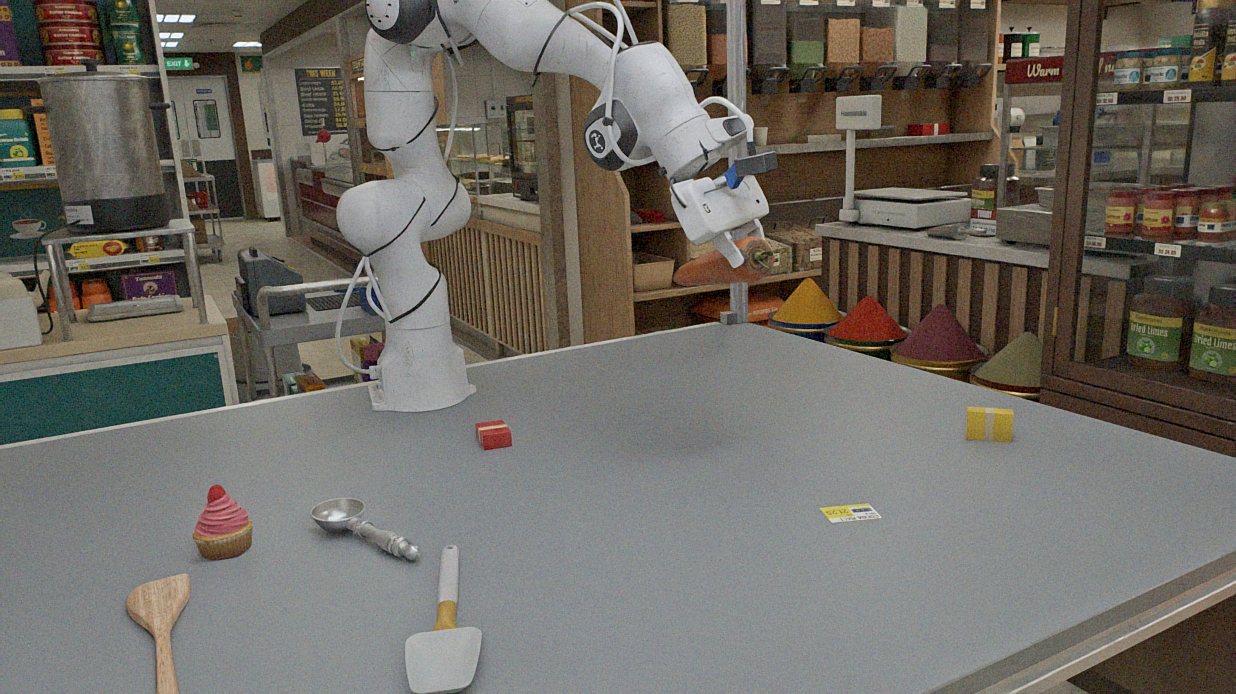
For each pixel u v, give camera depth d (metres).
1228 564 0.995
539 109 4.025
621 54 1.205
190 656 0.874
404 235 1.497
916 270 2.696
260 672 0.843
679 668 0.823
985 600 0.914
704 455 1.329
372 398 1.638
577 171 4.092
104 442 1.492
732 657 0.837
